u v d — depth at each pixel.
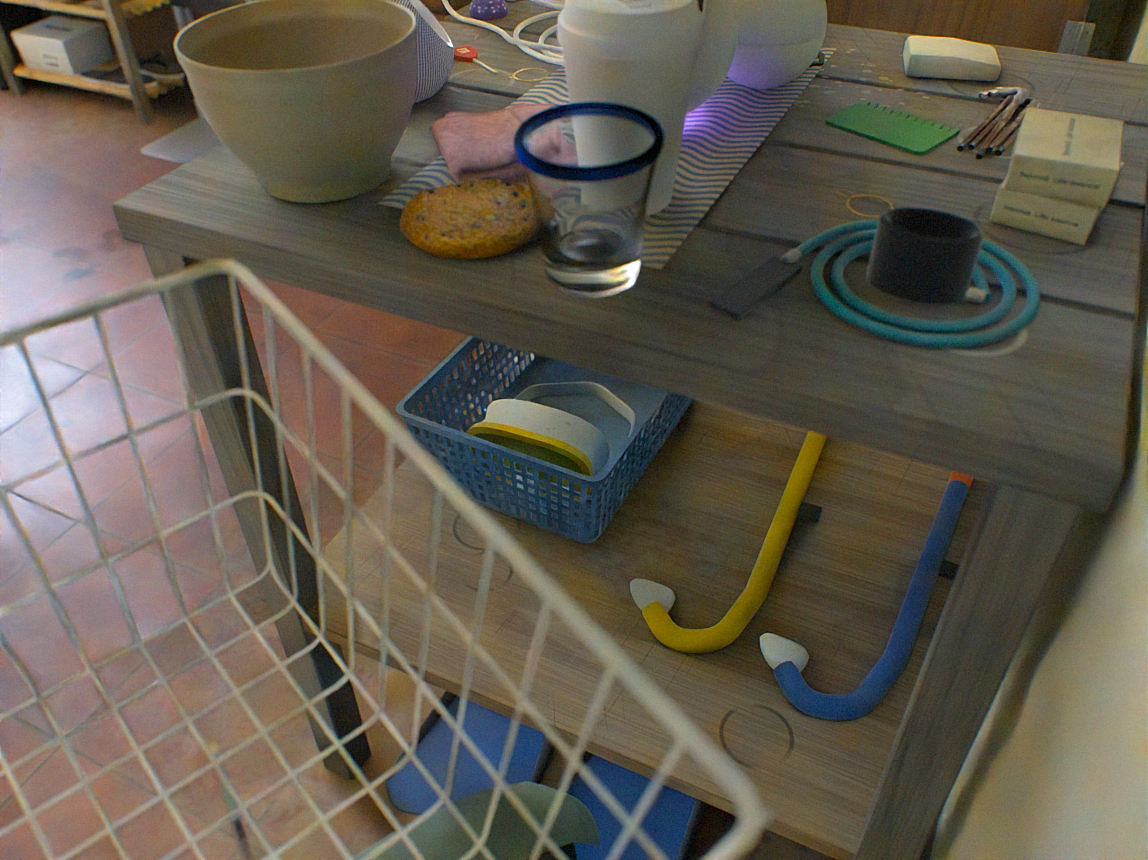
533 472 1.001
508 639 0.959
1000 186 0.636
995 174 0.706
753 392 0.534
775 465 1.147
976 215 0.659
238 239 0.653
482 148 0.703
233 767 1.208
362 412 1.742
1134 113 0.786
